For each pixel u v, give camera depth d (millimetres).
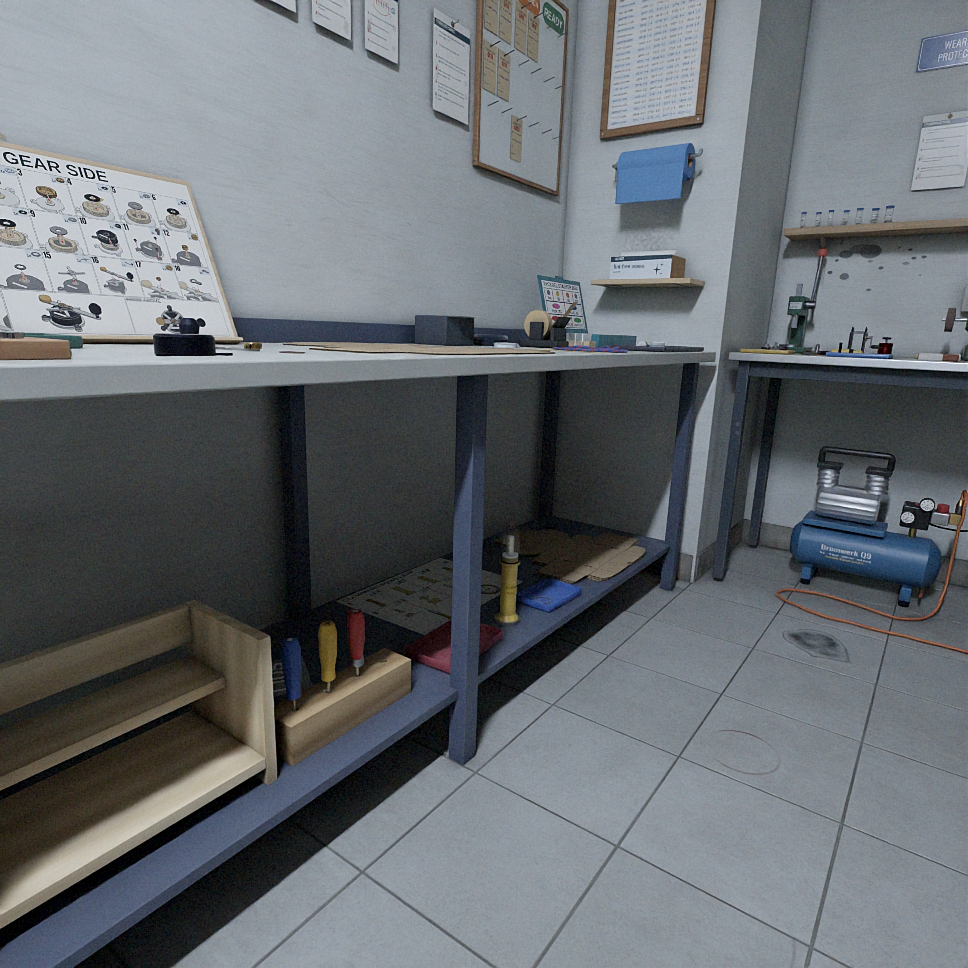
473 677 1244
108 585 1206
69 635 1164
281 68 1317
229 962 863
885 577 2153
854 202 2306
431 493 1942
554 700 1507
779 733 1410
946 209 2158
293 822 1112
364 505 1720
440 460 1951
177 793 879
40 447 1077
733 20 1888
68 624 1160
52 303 946
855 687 1610
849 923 954
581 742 1355
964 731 1441
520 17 1889
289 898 963
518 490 2350
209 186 1237
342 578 1698
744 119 1916
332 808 1145
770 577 2339
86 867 762
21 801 855
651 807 1175
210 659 1005
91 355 686
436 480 1952
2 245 915
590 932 925
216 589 1395
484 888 992
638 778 1251
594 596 1711
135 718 881
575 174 2256
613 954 893
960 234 2148
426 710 1173
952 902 996
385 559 1823
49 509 1104
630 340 2103
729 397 2249
